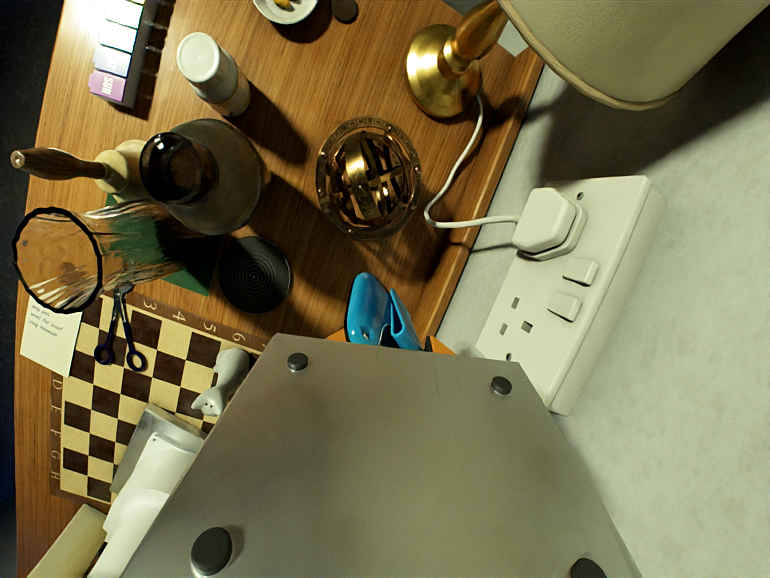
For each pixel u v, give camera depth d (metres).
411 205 0.308
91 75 0.265
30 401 0.359
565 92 0.278
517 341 0.210
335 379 0.077
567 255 0.188
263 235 0.372
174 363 0.390
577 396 0.180
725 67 0.135
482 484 0.054
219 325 0.389
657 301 0.150
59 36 0.264
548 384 0.173
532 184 0.293
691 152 0.147
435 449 0.061
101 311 0.352
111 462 0.408
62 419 0.375
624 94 0.131
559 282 0.188
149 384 0.390
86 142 0.300
